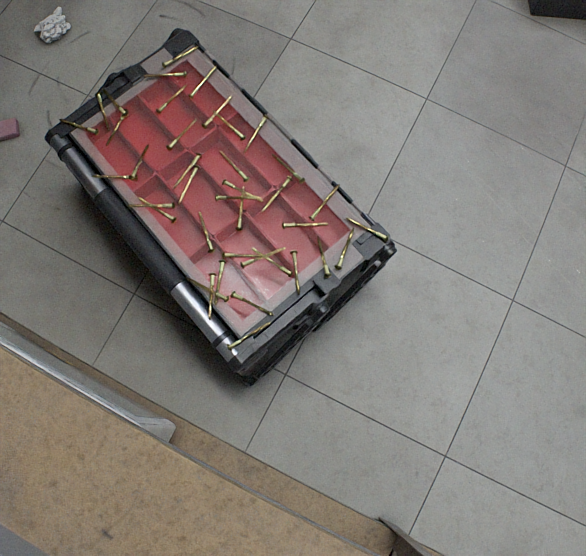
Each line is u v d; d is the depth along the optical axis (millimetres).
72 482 505
